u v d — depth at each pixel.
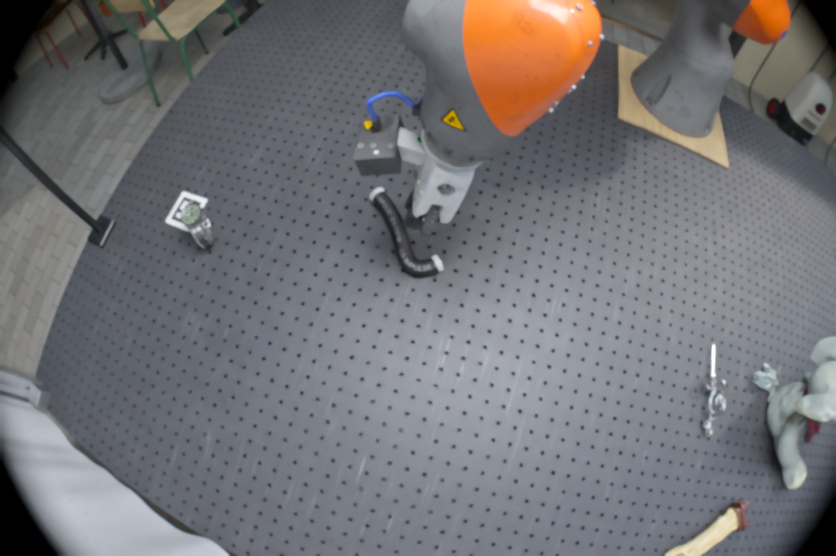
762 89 1.939
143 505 0.467
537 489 0.518
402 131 0.445
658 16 2.199
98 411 0.525
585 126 0.763
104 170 1.591
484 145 0.375
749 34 0.486
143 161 0.720
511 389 0.574
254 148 0.725
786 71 1.691
